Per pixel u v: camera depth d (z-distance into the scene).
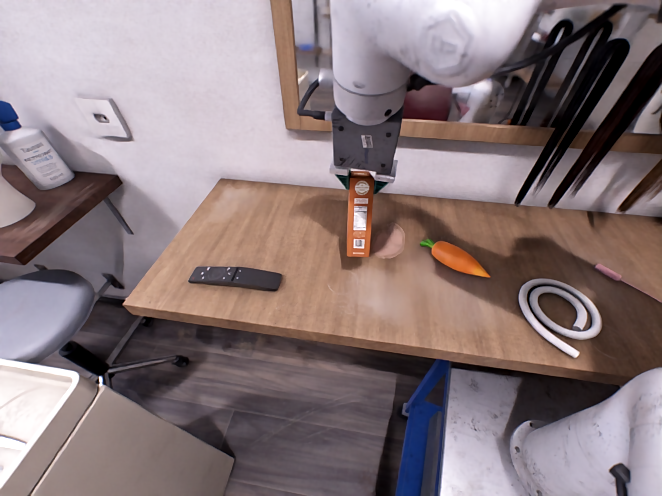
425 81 0.266
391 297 0.497
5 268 1.345
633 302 0.491
